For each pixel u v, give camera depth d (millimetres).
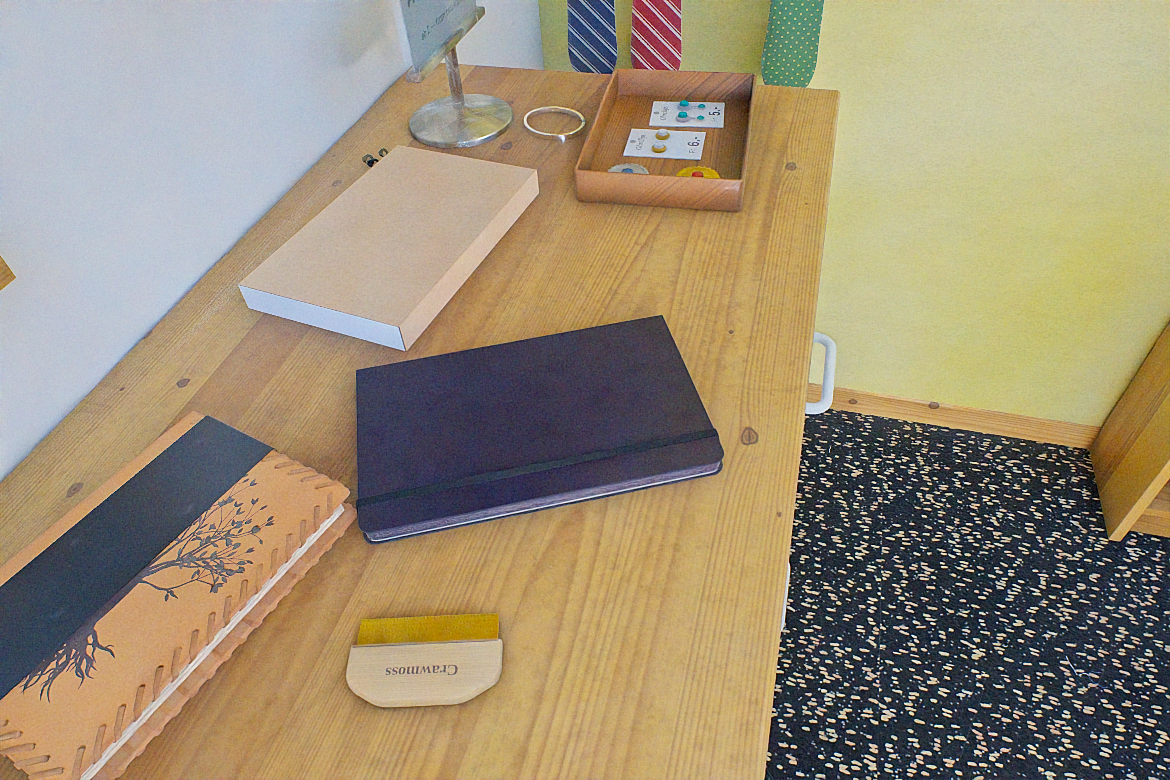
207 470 444
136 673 362
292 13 682
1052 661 1280
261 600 407
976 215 1307
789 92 788
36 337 495
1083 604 1347
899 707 1241
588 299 574
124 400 524
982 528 1464
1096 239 1280
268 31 657
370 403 492
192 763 355
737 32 1206
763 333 538
